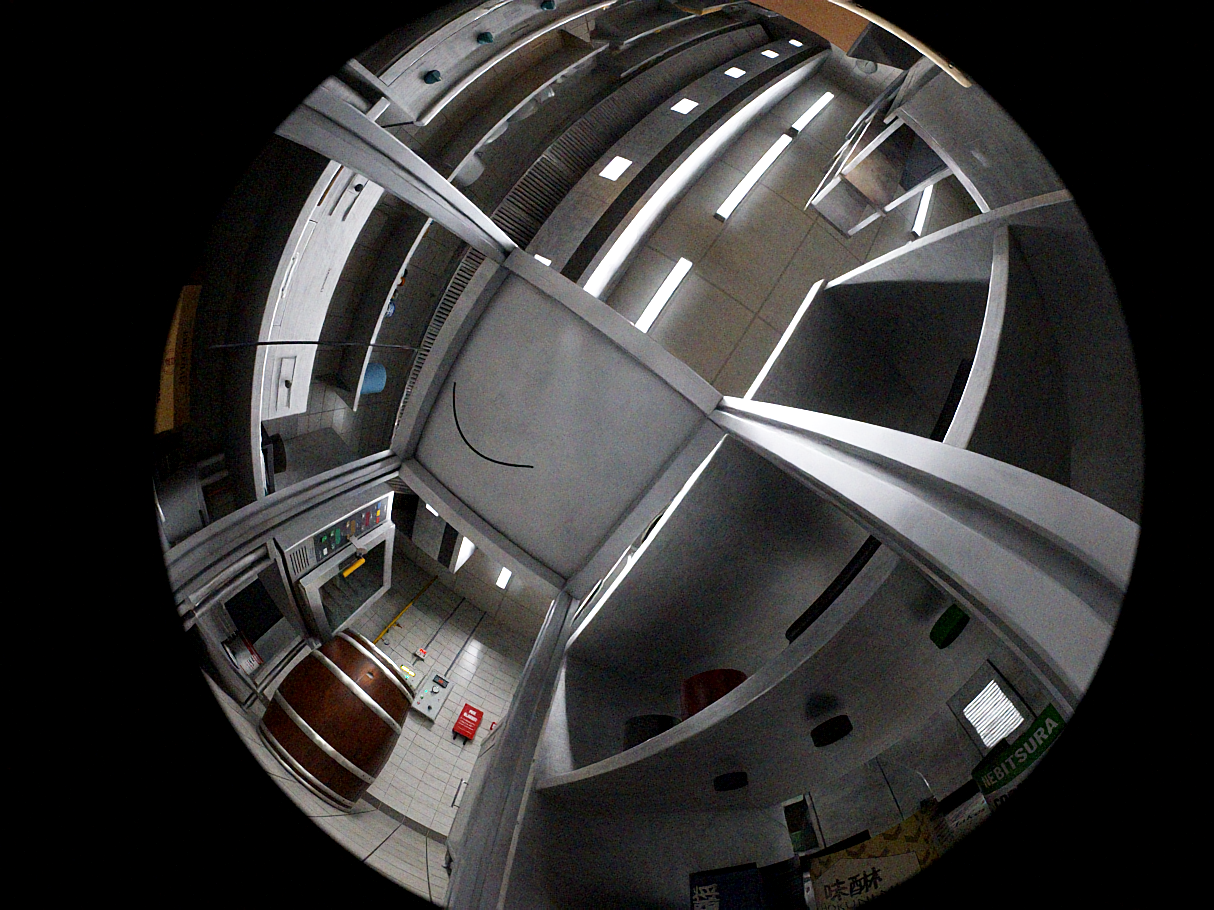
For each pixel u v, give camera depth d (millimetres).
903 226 1638
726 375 2111
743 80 908
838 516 504
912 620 134
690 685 341
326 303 441
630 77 945
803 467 143
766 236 1813
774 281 1913
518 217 1451
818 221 1738
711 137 1170
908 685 167
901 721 209
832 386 443
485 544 459
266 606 732
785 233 1795
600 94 1010
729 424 300
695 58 890
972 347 217
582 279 1449
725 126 1147
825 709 160
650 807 268
